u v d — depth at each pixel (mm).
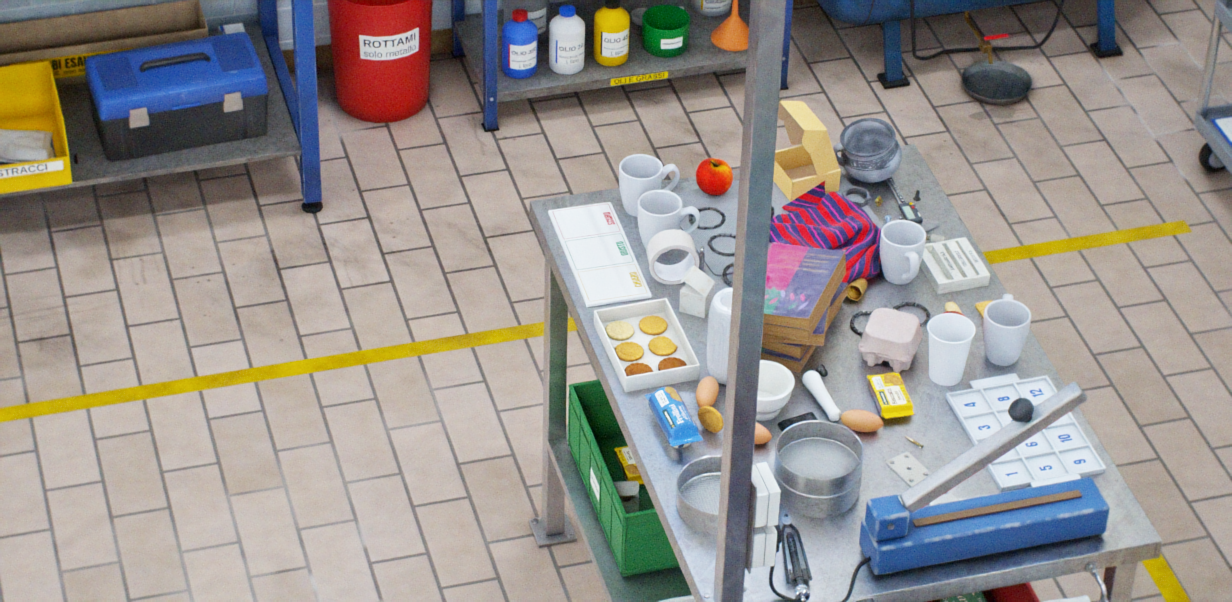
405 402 6411
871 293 5392
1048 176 7158
